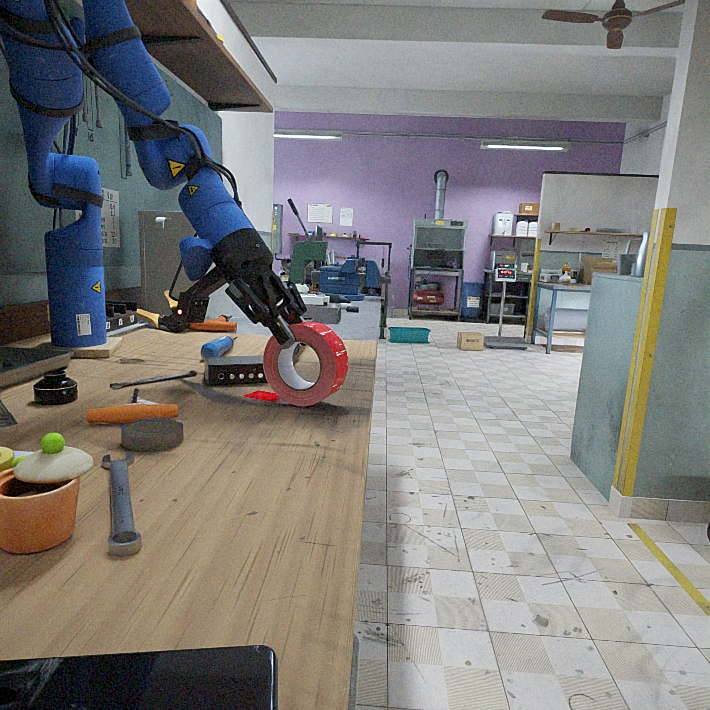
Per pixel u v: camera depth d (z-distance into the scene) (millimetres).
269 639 294
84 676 253
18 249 1069
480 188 8906
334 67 6854
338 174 8994
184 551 373
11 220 1044
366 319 1631
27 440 560
